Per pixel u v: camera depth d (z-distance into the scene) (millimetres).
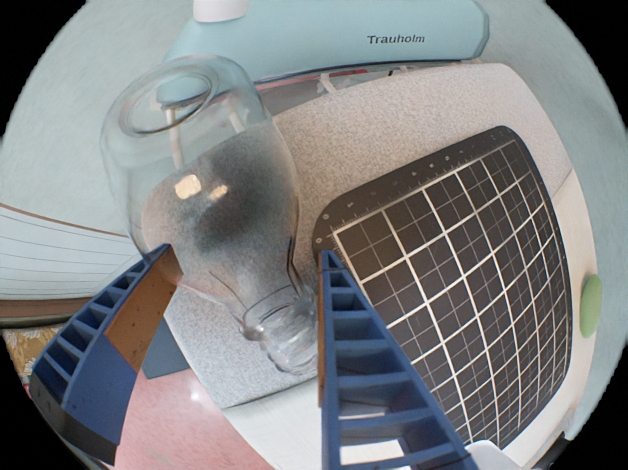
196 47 94
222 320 108
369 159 118
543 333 103
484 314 106
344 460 97
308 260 112
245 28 93
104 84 144
